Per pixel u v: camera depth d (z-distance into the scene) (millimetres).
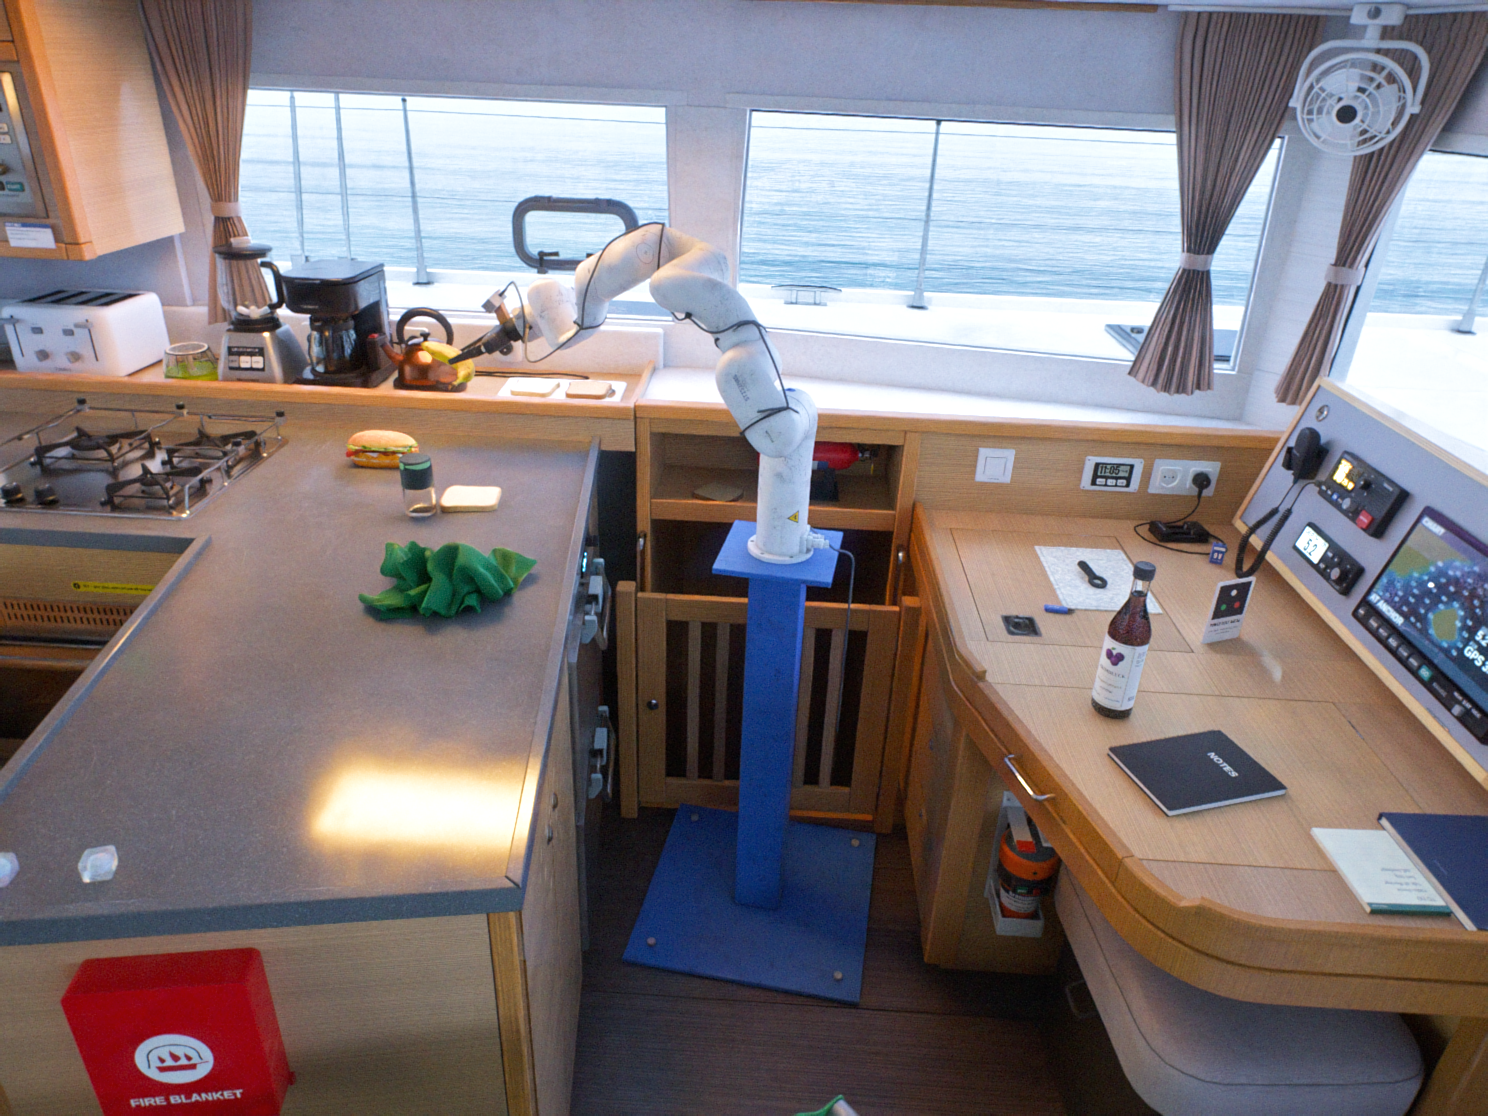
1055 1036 1883
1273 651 1841
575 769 1788
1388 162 1951
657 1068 1888
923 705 2240
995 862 1923
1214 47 2071
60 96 2065
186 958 1037
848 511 2380
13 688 2034
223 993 1015
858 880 2324
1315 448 1992
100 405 2321
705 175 2441
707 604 2229
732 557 1854
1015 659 1782
